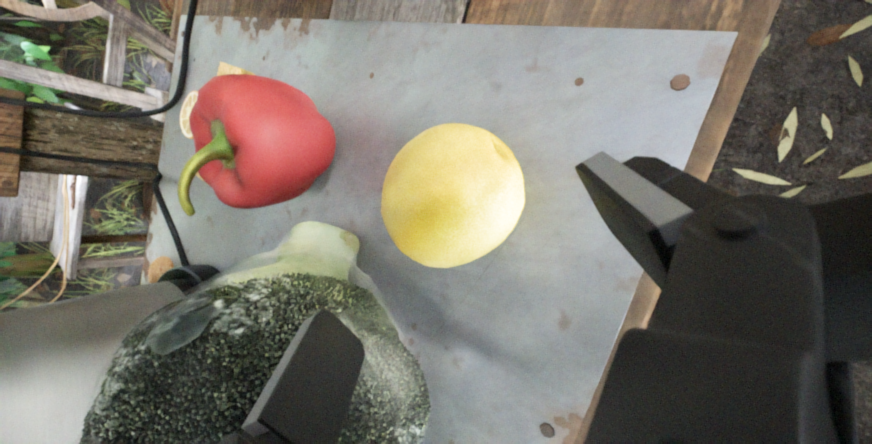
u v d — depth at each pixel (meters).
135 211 2.369
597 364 0.147
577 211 0.152
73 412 0.205
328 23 0.243
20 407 0.191
